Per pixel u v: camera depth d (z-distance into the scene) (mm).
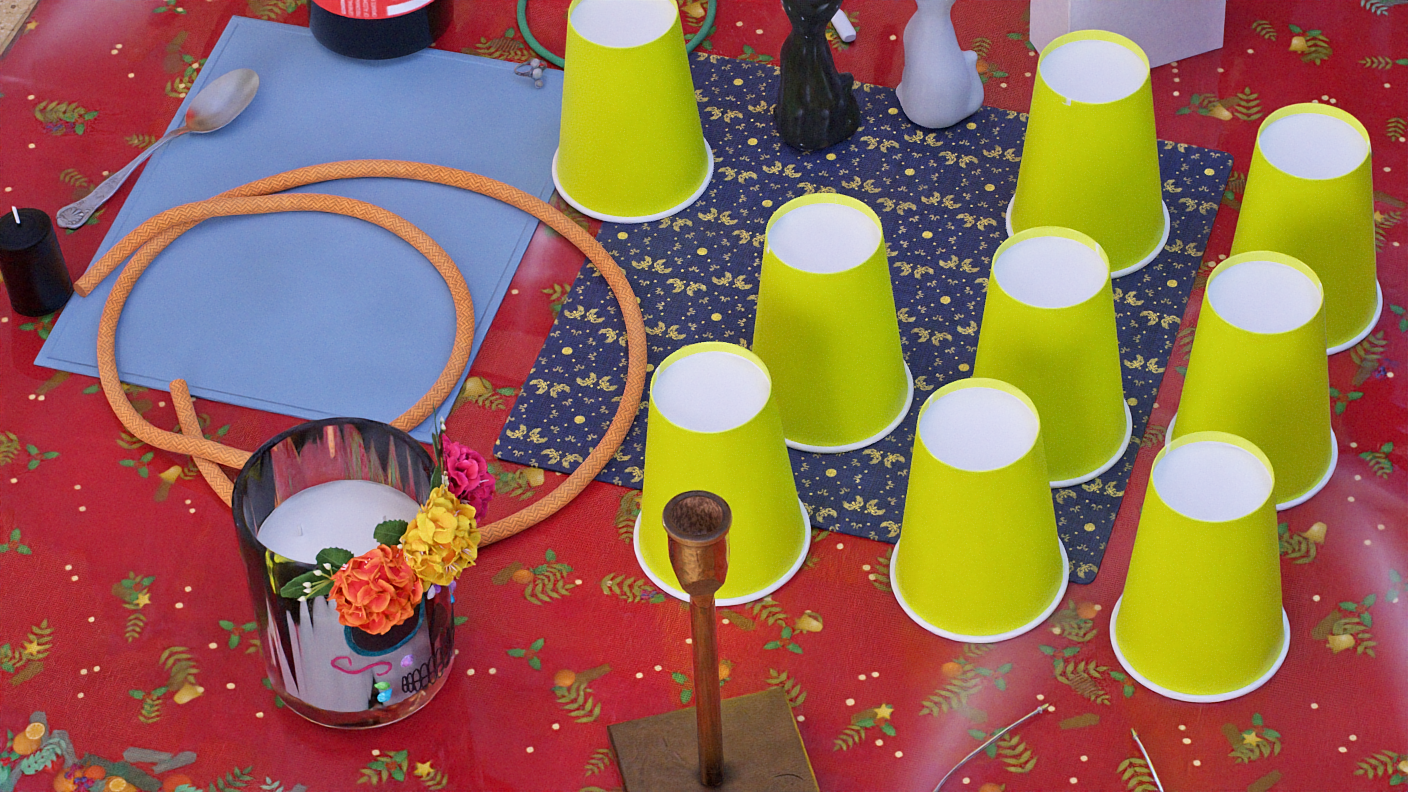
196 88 2274
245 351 2124
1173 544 1880
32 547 2036
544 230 2183
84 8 2329
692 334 2120
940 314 2123
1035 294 1981
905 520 1957
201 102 2256
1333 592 1979
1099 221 2113
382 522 1919
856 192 2191
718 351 1958
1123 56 2102
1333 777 1898
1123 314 2117
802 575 2002
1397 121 2218
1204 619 1901
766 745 1910
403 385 2102
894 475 2044
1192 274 2136
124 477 2068
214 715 1954
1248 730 1921
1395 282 2129
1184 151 2204
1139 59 2100
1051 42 2099
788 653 1967
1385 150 2201
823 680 1954
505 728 1941
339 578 1838
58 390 2113
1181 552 1880
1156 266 2142
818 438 2053
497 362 2114
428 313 2139
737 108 2242
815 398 2036
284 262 2171
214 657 1979
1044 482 1925
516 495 2048
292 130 2245
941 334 2113
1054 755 1915
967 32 2283
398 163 2208
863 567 2004
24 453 2082
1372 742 1912
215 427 2090
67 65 2295
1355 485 2028
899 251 2157
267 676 1970
